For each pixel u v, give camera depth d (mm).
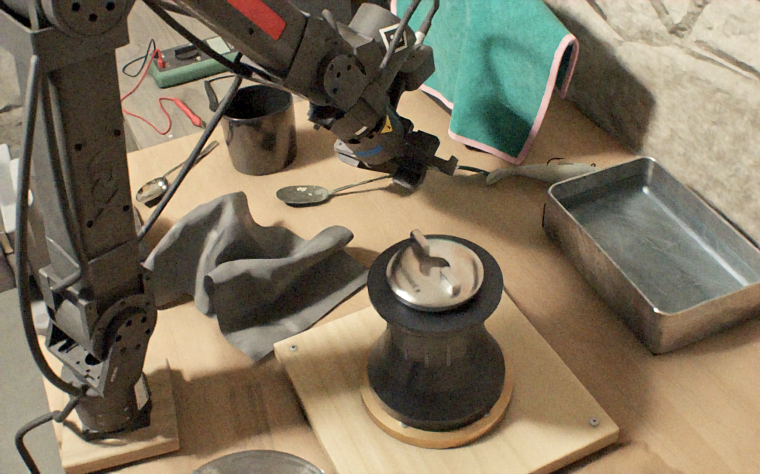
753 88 782
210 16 597
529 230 889
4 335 2040
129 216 608
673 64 872
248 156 961
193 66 1361
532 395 708
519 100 928
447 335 604
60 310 645
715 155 859
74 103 534
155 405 720
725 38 794
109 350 633
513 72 911
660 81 899
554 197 843
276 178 978
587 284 826
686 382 732
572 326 786
